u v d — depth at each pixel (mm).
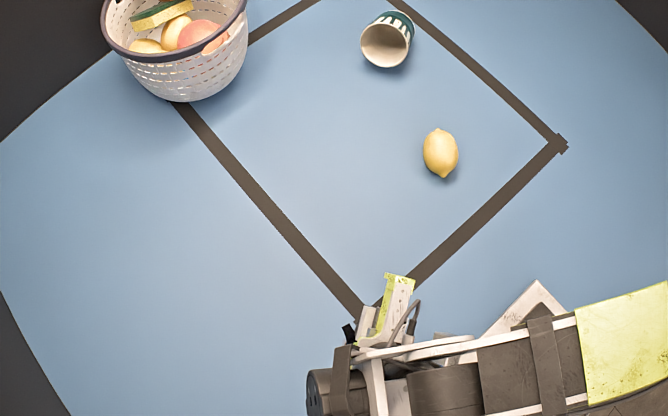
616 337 314
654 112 877
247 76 889
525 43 923
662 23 892
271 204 804
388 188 815
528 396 333
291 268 769
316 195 810
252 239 784
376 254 777
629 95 889
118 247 778
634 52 931
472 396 351
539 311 716
